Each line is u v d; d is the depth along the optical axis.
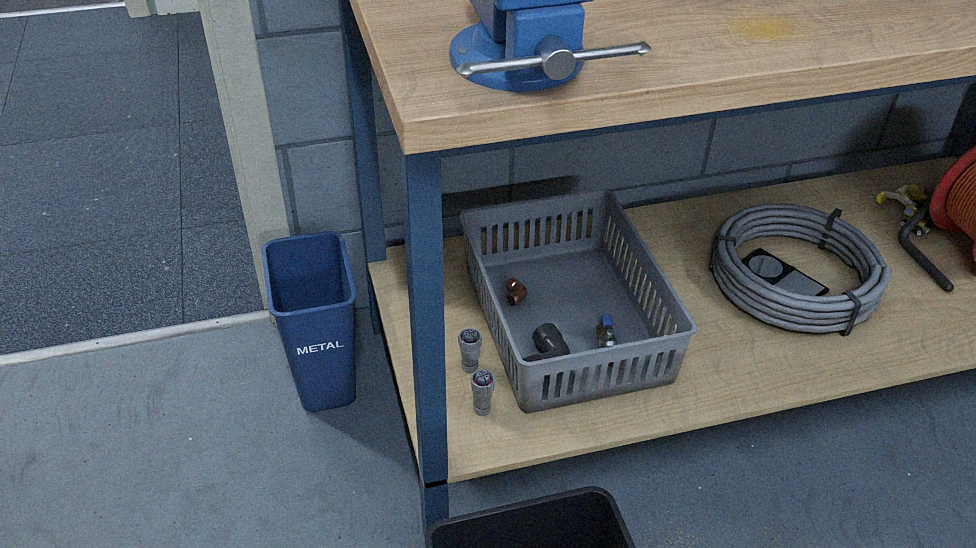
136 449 1.664
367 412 1.736
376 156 1.599
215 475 1.621
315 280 1.743
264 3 1.449
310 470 1.632
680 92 0.940
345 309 1.551
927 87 1.107
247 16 1.443
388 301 1.676
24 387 1.775
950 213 1.730
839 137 1.998
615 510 1.184
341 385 1.695
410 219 1.021
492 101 0.903
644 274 1.600
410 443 1.681
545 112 0.911
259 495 1.590
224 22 1.440
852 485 1.620
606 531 1.220
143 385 1.783
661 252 1.793
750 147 1.946
